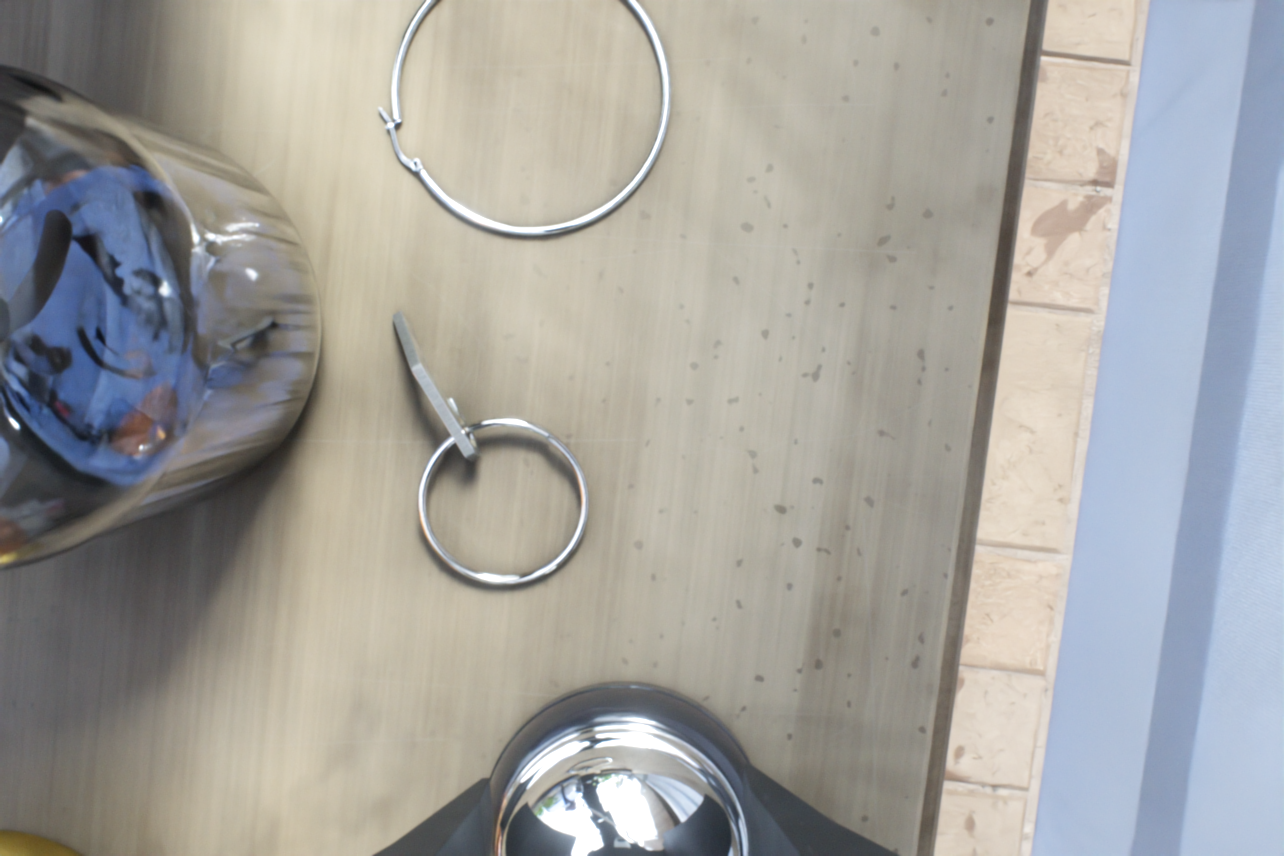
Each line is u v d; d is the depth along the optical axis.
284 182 0.284
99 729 0.293
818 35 0.280
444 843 0.229
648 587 0.289
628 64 0.281
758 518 0.287
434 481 0.288
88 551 0.291
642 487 0.287
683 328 0.285
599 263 0.284
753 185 0.282
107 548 0.291
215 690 0.292
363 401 0.287
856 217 0.282
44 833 0.295
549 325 0.285
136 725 0.293
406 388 0.287
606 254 0.284
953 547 0.287
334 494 0.289
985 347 0.653
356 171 0.284
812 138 0.281
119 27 0.283
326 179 0.284
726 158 0.282
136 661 0.292
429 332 0.286
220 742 0.293
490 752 0.292
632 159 0.282
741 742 0.291
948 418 0.285
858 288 0.283
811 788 0.291
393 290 0.285
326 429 0.288
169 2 0.282
